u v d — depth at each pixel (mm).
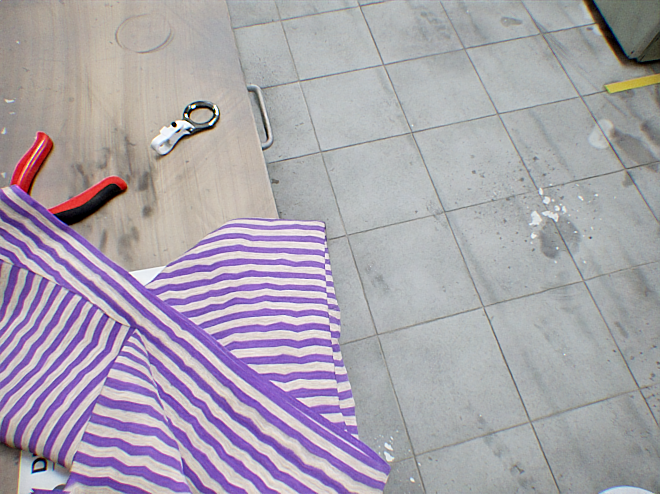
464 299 1260
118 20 481
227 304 325
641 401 1154
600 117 1519
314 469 275
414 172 1425
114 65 456
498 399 1153
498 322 1234
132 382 287
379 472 291
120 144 417
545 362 1192
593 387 1167
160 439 274
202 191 398
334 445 283
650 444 1113
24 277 330
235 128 426
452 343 1210
